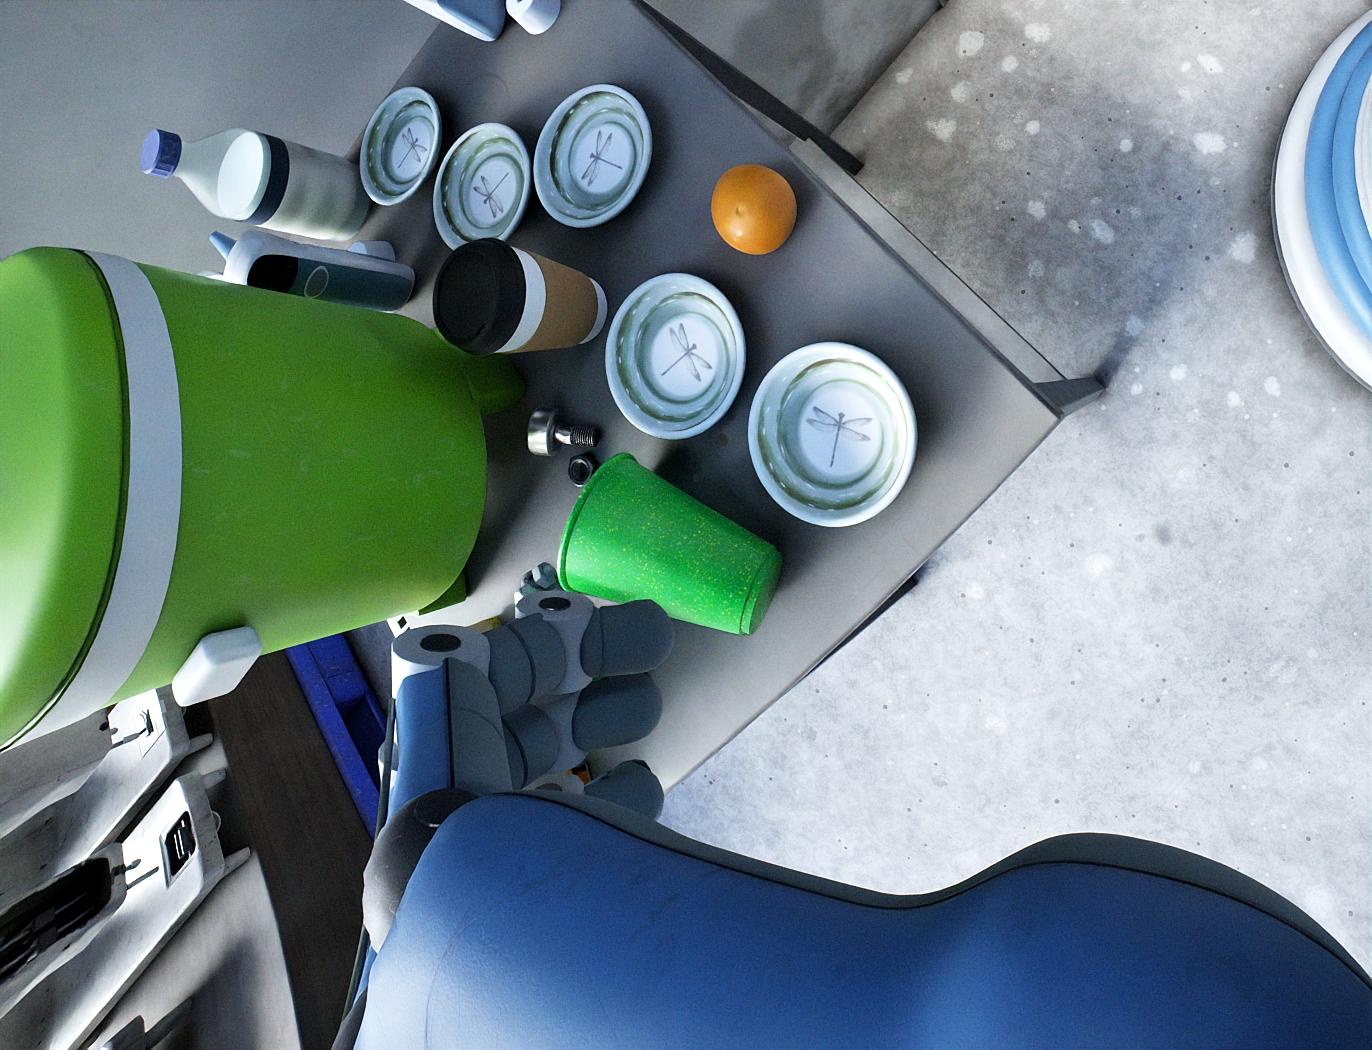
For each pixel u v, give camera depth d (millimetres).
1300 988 77
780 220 448
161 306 319
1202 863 94
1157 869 91
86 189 548
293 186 563
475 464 455
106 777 1153
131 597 261
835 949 93
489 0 593
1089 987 77
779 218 447
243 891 1077
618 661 222
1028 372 963
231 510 304
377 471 386
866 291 457
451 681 168
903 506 418
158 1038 1025
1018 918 87
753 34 1063
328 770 1269
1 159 486
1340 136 870
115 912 957
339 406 379
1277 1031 73
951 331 433
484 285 429
